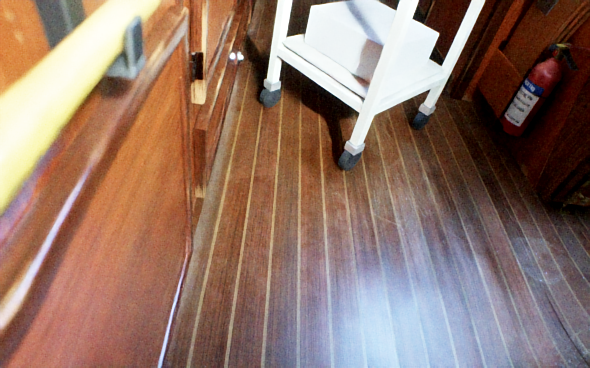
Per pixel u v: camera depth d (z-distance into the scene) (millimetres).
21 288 142
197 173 664
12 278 144
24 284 144
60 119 128
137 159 294
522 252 917
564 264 912
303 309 709
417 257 848
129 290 317
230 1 725
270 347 647
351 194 958
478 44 1277
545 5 1074
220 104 810
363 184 993
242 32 1120
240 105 1153
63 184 183
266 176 950
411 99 1372
